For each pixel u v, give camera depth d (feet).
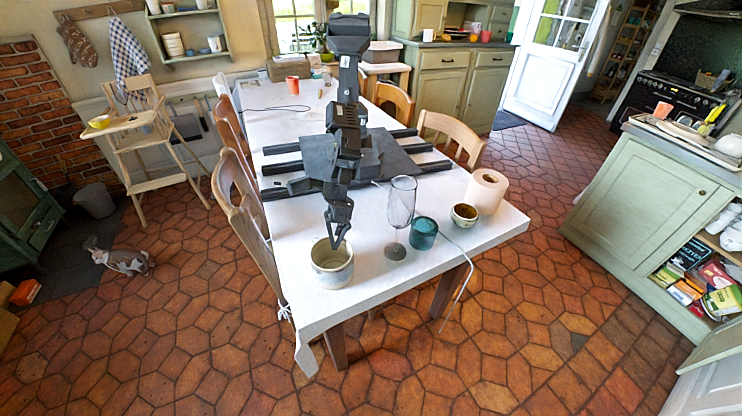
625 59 12.879
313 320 1.577
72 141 5.008
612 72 13.549
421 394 3.276
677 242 3.585
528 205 6.455
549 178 7.500
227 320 3.961
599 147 9.479
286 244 2.048
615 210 4.398
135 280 4.399
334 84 5.672
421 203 2.498
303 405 3.135
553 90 9.660
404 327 3.998
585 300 4.360
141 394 3.037
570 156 8.706
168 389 3.130
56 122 4.622
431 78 7.031
